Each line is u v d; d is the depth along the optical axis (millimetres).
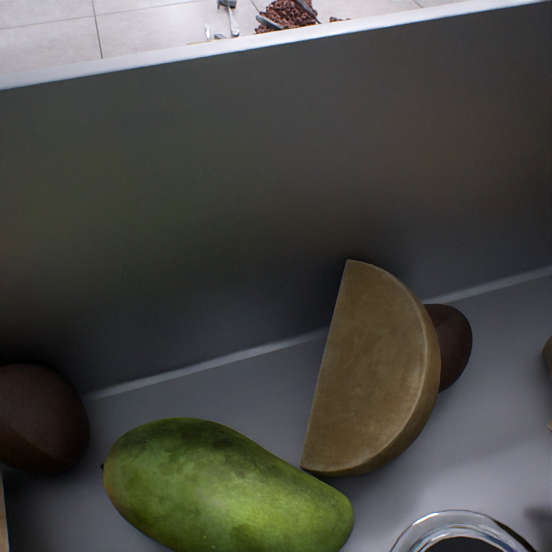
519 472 331
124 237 286
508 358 386
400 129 291
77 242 279
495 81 288
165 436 291
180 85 236
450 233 370
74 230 273
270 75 245
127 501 275
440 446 343
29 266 280
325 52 246
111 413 363
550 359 376
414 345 302
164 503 269
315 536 274
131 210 275
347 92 264
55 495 327
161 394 372
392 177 315
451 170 326
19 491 329
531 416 356
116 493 279
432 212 349
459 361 336
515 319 409
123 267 301
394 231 350
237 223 303
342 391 316
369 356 314
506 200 363
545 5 264
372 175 309
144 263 303
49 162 242
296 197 303
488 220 373
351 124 279
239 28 1233
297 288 362
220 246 312
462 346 338
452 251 386
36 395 301
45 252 277
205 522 264
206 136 258
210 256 315
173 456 280
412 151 305
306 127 272
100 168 252
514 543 303
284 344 397
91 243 282
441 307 356
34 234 267
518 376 376
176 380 379
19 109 222
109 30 1238
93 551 305
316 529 276
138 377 376
